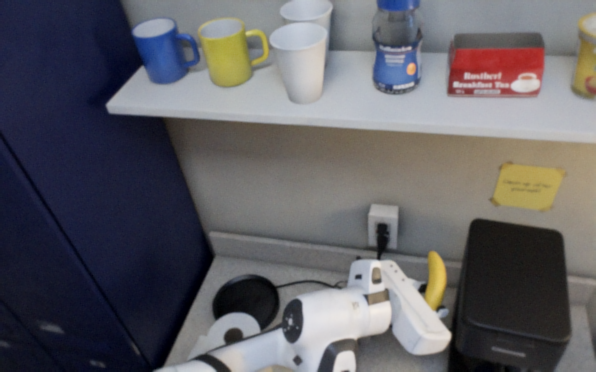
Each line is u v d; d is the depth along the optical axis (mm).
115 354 1177
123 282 1068
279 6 913
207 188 1316
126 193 1049
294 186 1228
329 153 1126
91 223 948
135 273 1110
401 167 1102
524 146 986
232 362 804
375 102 802
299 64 758
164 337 1264
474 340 901
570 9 793
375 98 810
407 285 943
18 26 745
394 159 1091
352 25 903
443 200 1137
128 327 1102
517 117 733
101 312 1037
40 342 1248
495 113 746
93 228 955
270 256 1417
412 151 1064
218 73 866
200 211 1391
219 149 1205
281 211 1305
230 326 1029
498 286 915
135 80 943
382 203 1193
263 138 1145
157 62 884
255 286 1362
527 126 715
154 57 877
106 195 985
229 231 1421
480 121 735
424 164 1080
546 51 848
